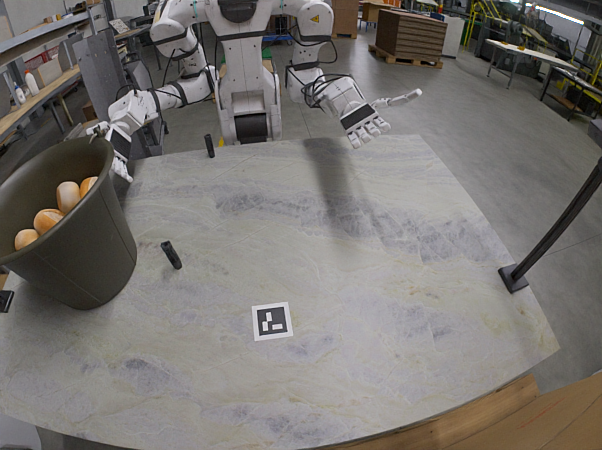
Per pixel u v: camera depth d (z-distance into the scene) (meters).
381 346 0.400
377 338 0.410
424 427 0.733
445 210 0.612
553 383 0.835
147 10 6.551
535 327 0.388
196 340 0.405
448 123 2.606
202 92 0.866
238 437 0.303
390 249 0.535
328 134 2.334
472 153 2.203
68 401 0.296
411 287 0.473
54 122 3.071
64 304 0.425
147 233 0.564
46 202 0.436
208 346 0.400
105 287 0.414
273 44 5.158
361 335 0.415
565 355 0.918
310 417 0.327
